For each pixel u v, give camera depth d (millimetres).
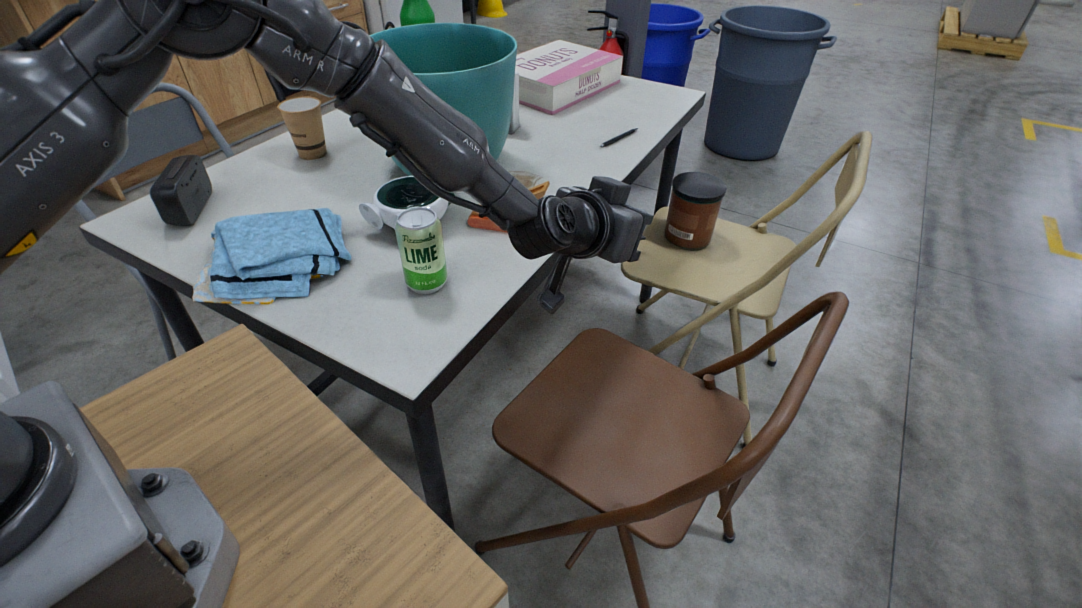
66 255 2129
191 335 1163
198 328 1833
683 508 886
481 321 799
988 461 1479
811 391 1656
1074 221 2387
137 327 1833
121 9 289
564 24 4623
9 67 279
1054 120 3209
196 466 616
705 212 1345
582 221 523
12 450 372
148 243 936
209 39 307
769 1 5295
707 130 2862
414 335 776
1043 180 2661
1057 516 1363
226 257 828
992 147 2930
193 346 1178
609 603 1201
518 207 466
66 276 2032
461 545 552
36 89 284
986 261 2160
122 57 294
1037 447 1514
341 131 1279
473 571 533
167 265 891
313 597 514
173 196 926
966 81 3686
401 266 895
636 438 986
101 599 388
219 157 2754
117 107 311
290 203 1038
